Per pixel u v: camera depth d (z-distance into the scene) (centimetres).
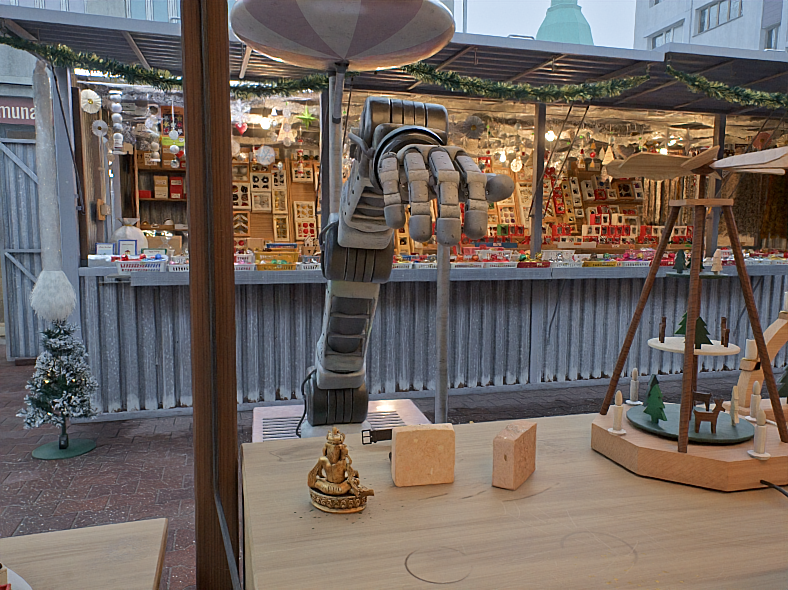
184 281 356.9
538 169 442.5
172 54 313.4
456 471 82.4
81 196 361.5
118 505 263.7
